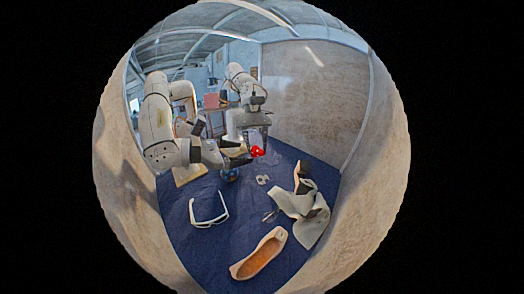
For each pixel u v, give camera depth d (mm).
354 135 421
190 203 355
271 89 725
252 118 346
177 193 421
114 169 113
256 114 349
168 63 1647
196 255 210
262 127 356
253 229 320
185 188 452
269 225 332
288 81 598
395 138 66
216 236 288
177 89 262
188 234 273
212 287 106
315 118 583
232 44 1488
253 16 558
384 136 131
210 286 109
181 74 3892
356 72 248
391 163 77
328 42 253
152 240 134
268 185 495
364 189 178
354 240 86
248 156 689
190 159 230
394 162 64
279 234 270
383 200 68
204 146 268
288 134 794
